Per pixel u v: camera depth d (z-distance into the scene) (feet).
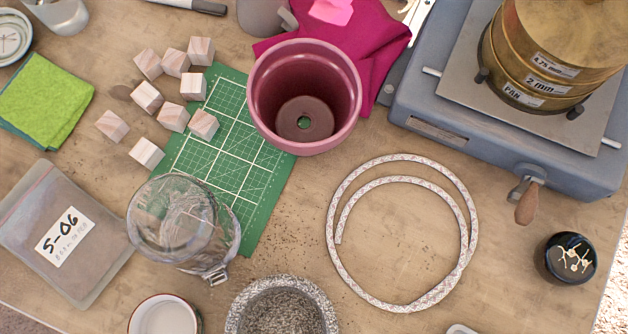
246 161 2.497
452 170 2.500
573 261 2.188
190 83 2.493
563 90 2.012
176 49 2.655
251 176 2.479
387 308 2.299
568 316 2.333
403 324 2.322
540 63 1.913
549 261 2.202
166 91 2.598
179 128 2.480
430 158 2.515
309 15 2.687
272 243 2.410
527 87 2.079
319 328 2.191
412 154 2.520
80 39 2.668
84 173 2.491
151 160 2.426
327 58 2.283
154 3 2.721
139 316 2.149
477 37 2.312
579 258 2.191
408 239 2.417
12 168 2.496
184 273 2.375
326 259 2.393
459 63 2.280
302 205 2.455
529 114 2.222
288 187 2.477
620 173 2.200
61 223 2.333
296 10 2.688
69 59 2.640
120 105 2.578
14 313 4.870
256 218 2.429
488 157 2.402
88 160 2.507
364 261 2.391
